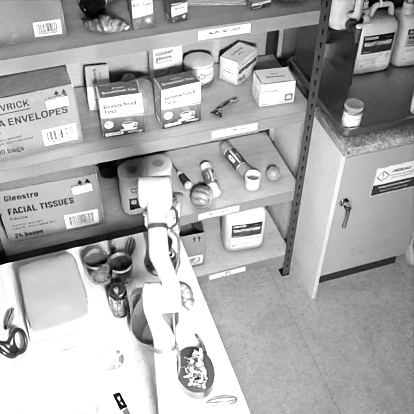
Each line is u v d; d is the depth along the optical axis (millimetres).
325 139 2369
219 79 2426
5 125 2000
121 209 2495
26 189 2204
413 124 2329
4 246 2354
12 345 1693
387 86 2489
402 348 2702
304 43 2450
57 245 2364
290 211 2897
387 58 2524
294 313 2825
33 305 1688
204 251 2755
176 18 1928
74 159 2109
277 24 1990
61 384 1628
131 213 2467
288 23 2000
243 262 2833
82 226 2407
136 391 1620
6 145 2053
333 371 2622
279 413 2490
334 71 2557
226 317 2807
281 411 2496
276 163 2696
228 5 2017
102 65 2308
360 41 2428
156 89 2140
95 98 2250
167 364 1326
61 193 2260
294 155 2701
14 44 1842
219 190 2524
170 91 2111
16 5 1763
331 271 2834
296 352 2685
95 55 1864
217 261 2836
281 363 2647
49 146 2120
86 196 2305
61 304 1694
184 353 1660
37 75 2014
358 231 2685
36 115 2018
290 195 2588
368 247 2791
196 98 2172
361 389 2565
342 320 2801
